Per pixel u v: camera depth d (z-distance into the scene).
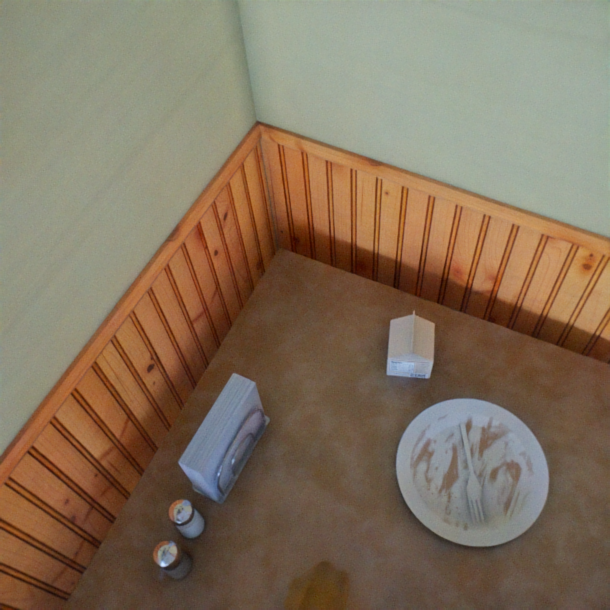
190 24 0.841
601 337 1.125
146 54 0.785
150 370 1.083
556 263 1.034
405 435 1.019
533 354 1.097
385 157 1.025
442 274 1.196
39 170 0.698
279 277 1.202
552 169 0.892
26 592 0.986
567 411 1.043
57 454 0.925
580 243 0.953
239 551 0.955
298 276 1.201
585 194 0.900
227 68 0.958
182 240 0.990
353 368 1.100
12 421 0.809
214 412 0.932
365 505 0.981
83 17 0.675
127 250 0.898
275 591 0.925
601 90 0.769
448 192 1.003
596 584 0.910
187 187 0.978
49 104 0.677
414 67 0.867
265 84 1.023
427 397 1.066
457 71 0.841
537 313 1.156
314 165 1.122
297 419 1.057
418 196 1.061
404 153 0.999
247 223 1.214
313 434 1.043
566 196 0.918
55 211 0.742
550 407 1.048
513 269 1.093
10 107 0.634
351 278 1.194
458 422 1.036
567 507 0.966
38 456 0.887
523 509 0.955
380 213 1.144
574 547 0.937
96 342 0.893
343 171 1.099
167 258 0.971
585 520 0.955
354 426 1.046
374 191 1.102
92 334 0.895
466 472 0.996
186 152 0.941
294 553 0.950
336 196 1.161
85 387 0.928
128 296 0.927
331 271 1.204
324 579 0.929
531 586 0.913
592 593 0.905
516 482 0.984
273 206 1.278
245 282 1.305
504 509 0.965
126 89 0.776
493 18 0.761
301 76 0.974
